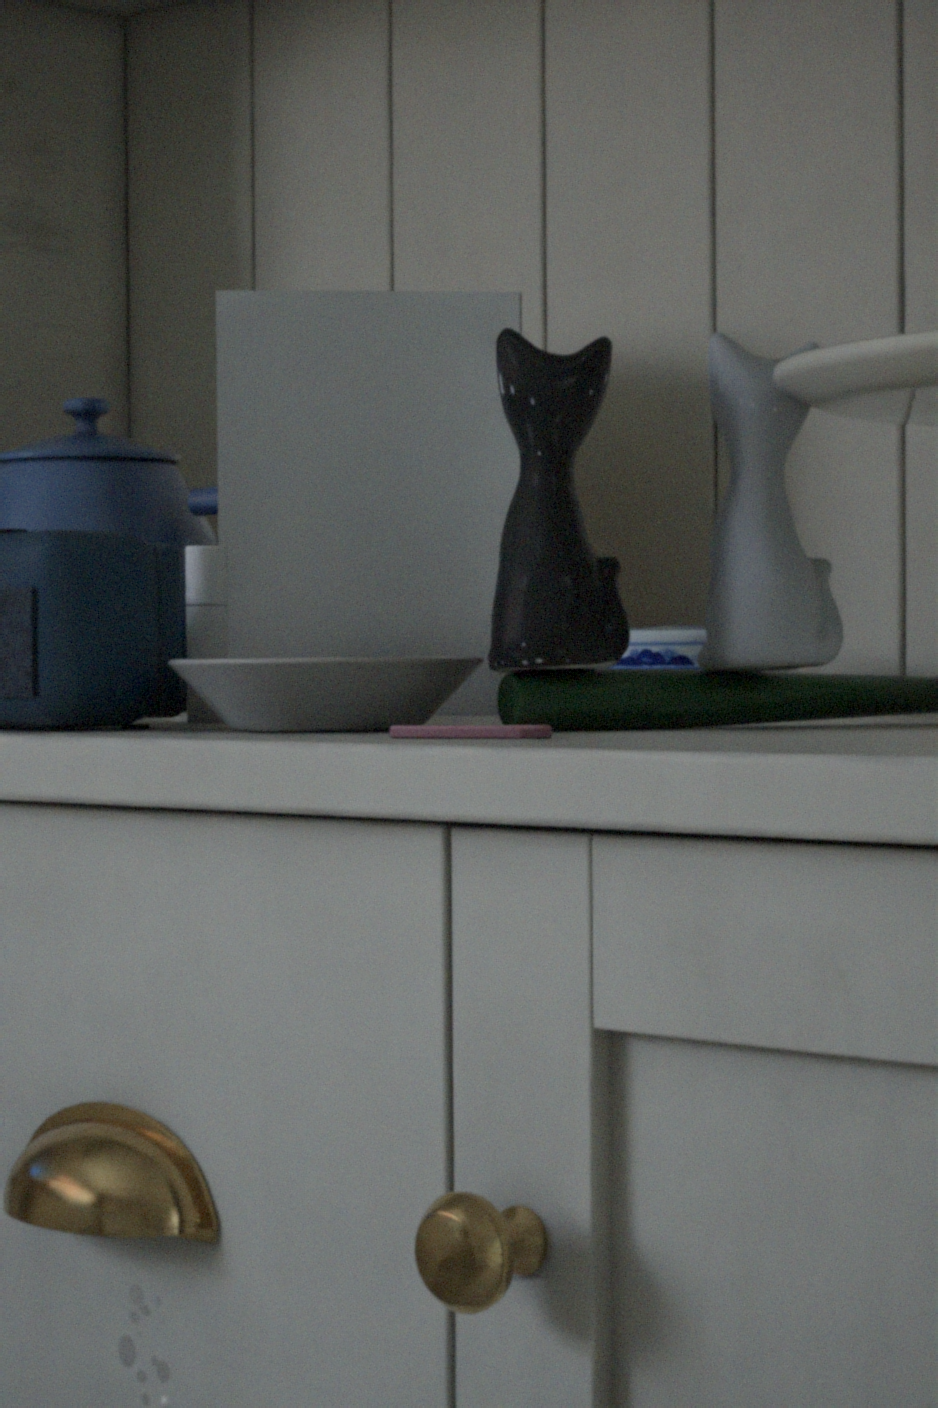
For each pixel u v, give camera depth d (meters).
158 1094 0.958
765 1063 0.794
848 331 1.222
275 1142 0.919
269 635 1.212
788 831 0.762
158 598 1.044
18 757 0.987
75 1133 0.967
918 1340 0.760
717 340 0.986
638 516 1.303
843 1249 0.777
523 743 0.858
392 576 1.217
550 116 1.335
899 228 1.204
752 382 0.979
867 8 1.212
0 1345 1.020
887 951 0.755
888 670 1.211
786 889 0.778
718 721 1.003
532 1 1.341
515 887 0.846
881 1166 0.768
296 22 1.451
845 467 1.224
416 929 0.874
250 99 1.477
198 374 1.507
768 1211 0.794
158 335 1.528
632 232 1.302
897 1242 0.764
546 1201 0.840
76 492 1.308
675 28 1.283
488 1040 0.854
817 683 1.018
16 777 0.988
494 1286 0.817
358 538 1.215
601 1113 0.830
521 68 1.347
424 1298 0.875
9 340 1.493
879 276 1.210
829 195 1.227
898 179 1.203
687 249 1.281
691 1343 0.814
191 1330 0.949
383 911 0.884
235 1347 0.934
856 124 1.217
